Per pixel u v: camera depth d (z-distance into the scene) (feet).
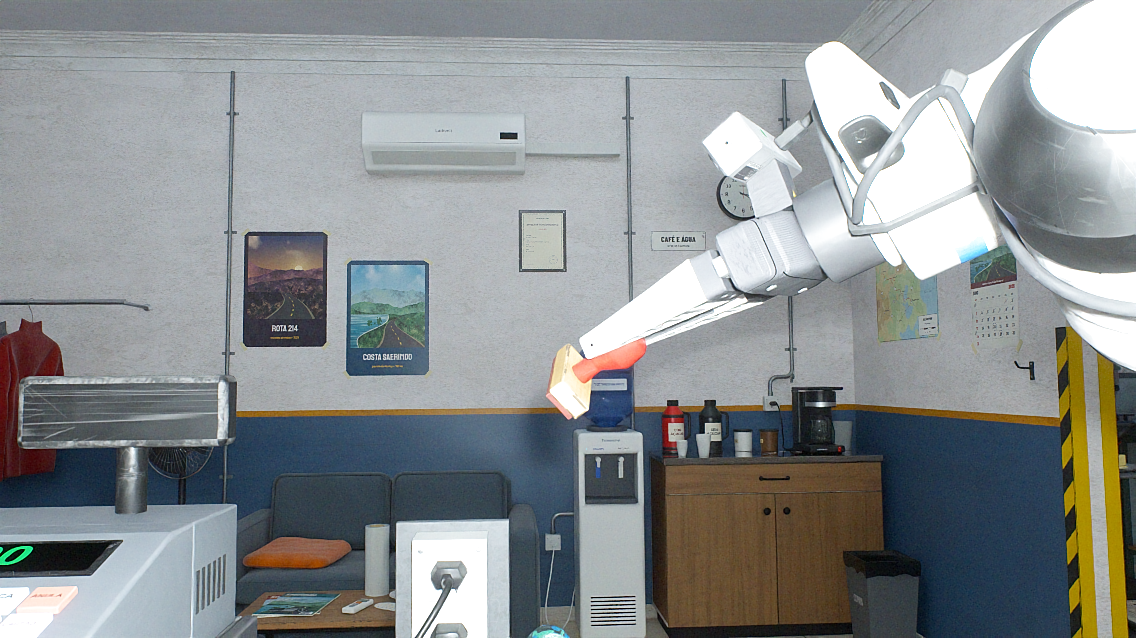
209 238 13.954
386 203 14.182
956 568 11.191
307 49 14.141
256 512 13.106
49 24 13.494
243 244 13.982
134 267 13.843
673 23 13.677
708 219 14.516
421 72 14.355
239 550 11.451
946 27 11.380
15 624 1.451
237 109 14.137
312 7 12.971
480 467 13.966
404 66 14.343
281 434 13.800
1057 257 0.990
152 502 13.594
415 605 2.724
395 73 14.325
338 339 13.970
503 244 14.259
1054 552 9.176
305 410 13.852
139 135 14.002
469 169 14.019
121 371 13.711
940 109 1.299
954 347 11.216
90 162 13.920
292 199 14.087
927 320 11.921
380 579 10.087
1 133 13.862
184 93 14.100
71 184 13.875
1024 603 9.715
